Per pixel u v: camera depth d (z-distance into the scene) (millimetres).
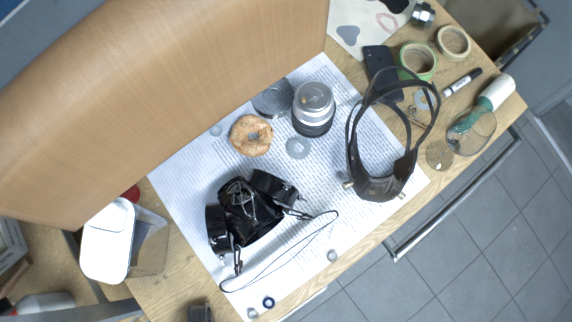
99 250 570
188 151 832
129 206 588
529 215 1664
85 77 306
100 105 327
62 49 301
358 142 835
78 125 324
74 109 312
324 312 1573
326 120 769
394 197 729
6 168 296
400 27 908
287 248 782
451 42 900
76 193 412
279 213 696
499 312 1554
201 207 802
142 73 334
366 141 836
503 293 1575
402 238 1648
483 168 1723
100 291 708
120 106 345
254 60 449
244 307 752
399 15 915
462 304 1569
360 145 834
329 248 781
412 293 1588
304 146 832
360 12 915
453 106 857
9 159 295
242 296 757
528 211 1669
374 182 707
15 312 485
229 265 773
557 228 1644
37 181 334
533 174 1714
